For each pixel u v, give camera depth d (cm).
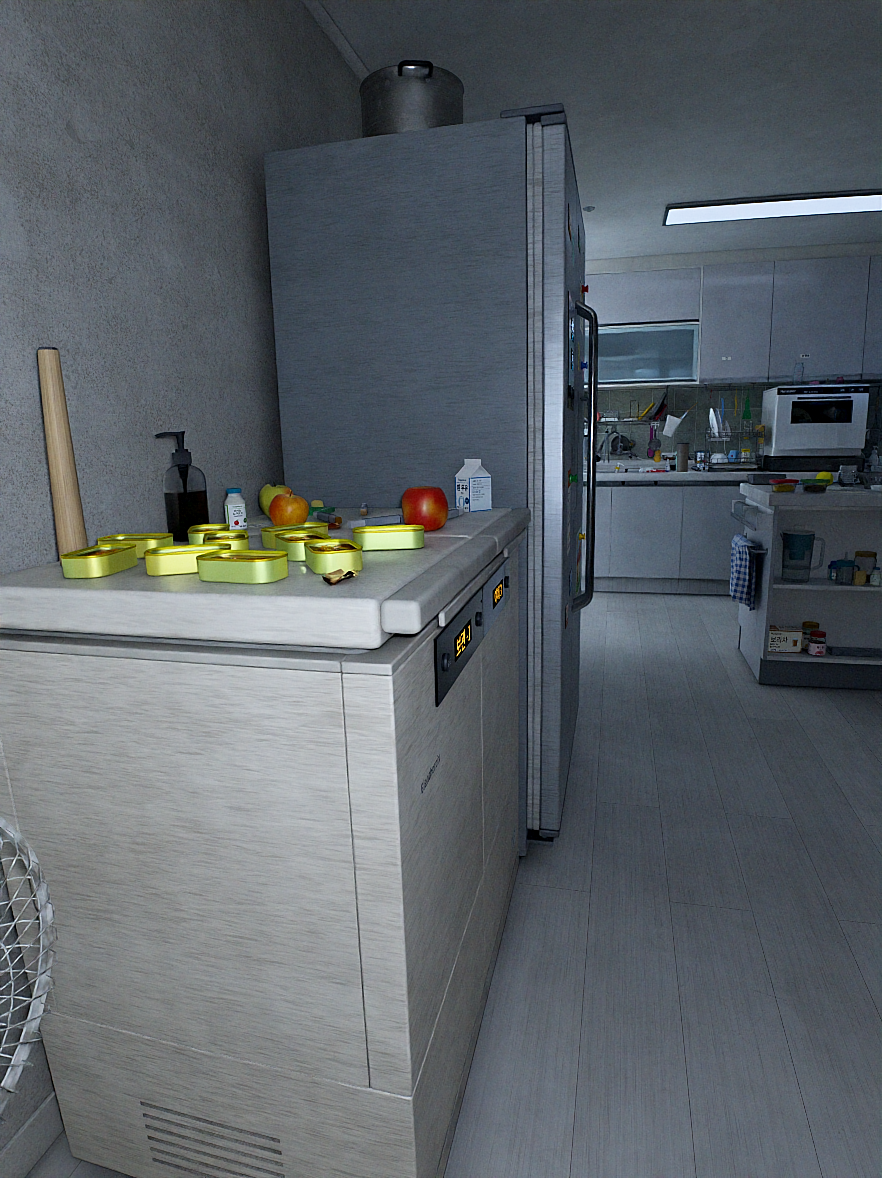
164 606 72.4
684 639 370.8
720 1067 116.4
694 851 180.5
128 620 74.0
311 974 78.4
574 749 243.2
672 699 286.7
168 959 83.7
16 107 94.2
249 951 80.0
